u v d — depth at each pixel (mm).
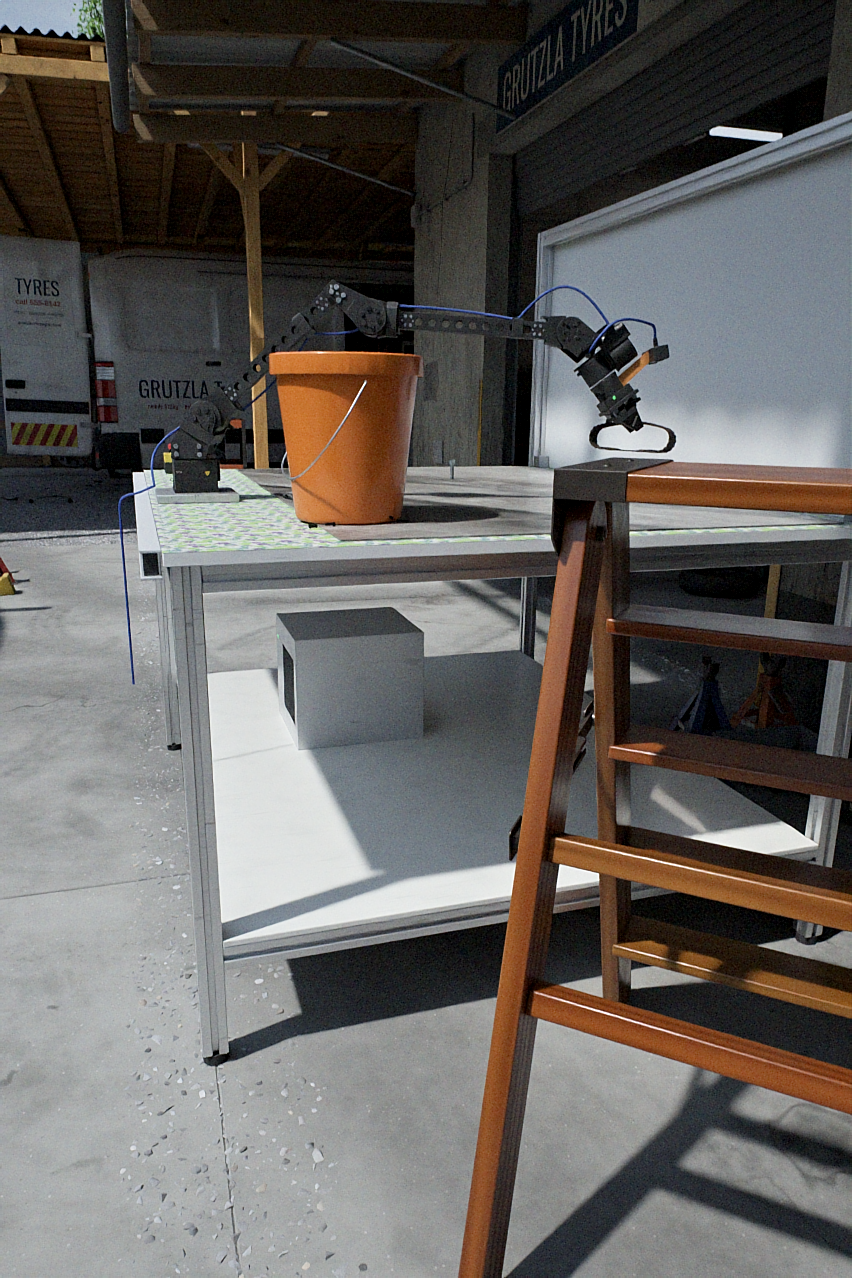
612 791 1344
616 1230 1221
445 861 1716
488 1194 1029
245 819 1876
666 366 2278
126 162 8819
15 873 2111
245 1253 1180
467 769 2145
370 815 1902
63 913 1951
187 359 9302
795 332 1833
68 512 8596
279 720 2454
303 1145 1354
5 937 1862
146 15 4309
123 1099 1438
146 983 1722
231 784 2045
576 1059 1538
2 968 1761
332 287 1761
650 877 994
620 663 1260
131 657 1998
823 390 1771
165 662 2772
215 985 1473
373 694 2269
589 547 1037
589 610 1073
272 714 2499
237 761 2174
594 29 4068
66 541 6906
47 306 8924
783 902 938
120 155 8577
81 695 3367
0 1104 1424
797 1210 1255
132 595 5062
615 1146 1359
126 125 6099
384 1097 1449
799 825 2402
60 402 9142
